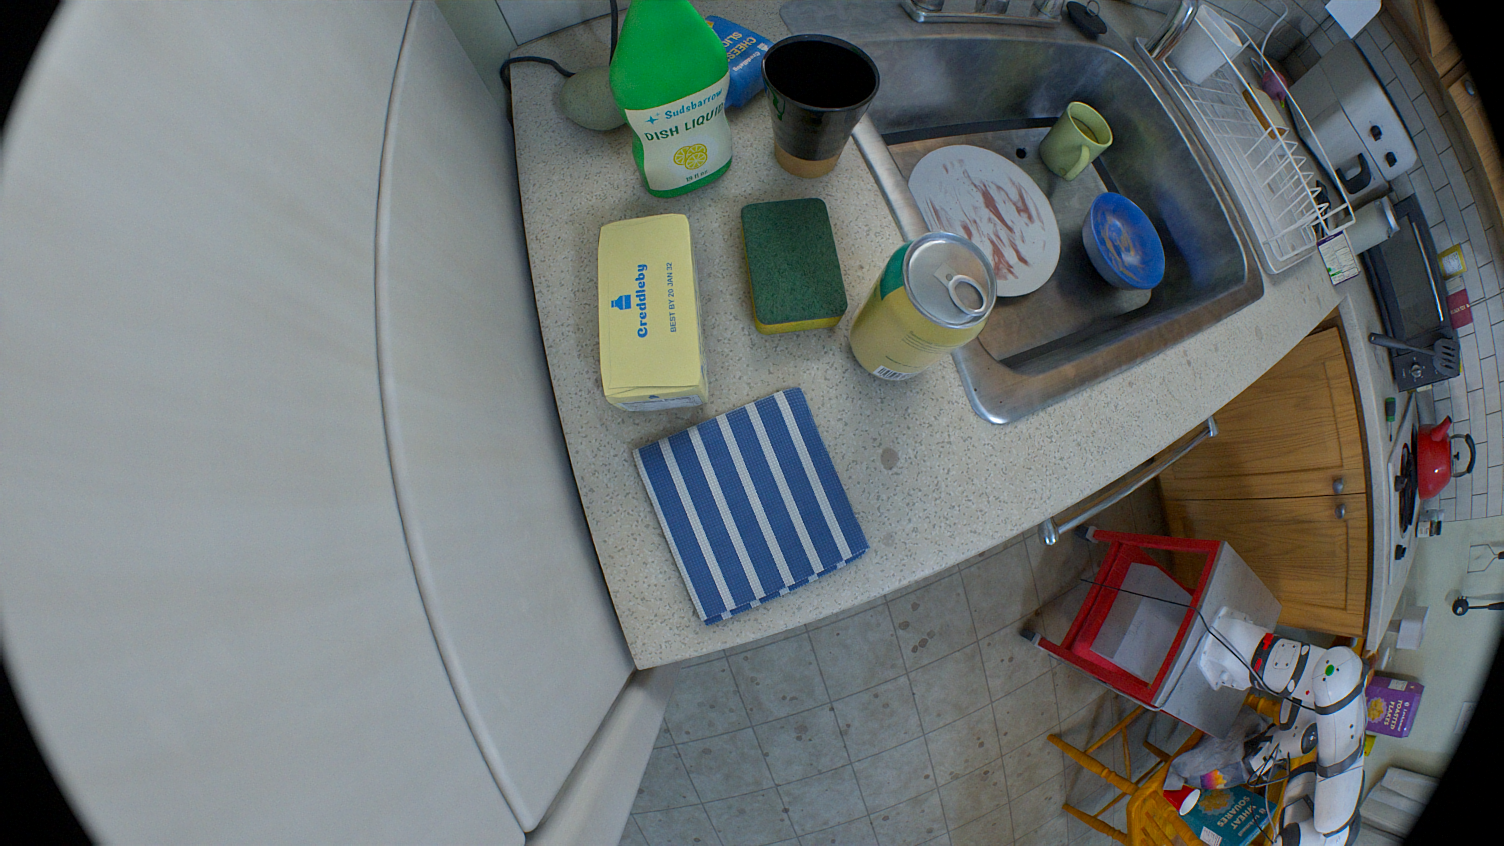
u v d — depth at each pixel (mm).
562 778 167
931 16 394
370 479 132
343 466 120
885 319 250
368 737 84
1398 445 310
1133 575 918
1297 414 574
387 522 134
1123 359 339
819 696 1112
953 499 324
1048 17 401
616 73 235
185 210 58
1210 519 899
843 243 358
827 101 334
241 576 66
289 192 106
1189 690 567
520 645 191
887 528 321
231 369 78
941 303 224
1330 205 386
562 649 230
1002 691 1102
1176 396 338
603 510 323
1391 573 264
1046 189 561
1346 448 430
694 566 307
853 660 1130
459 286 241
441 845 82
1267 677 423
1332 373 458
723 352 342
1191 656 582
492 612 180
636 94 243
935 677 1117
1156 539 839
